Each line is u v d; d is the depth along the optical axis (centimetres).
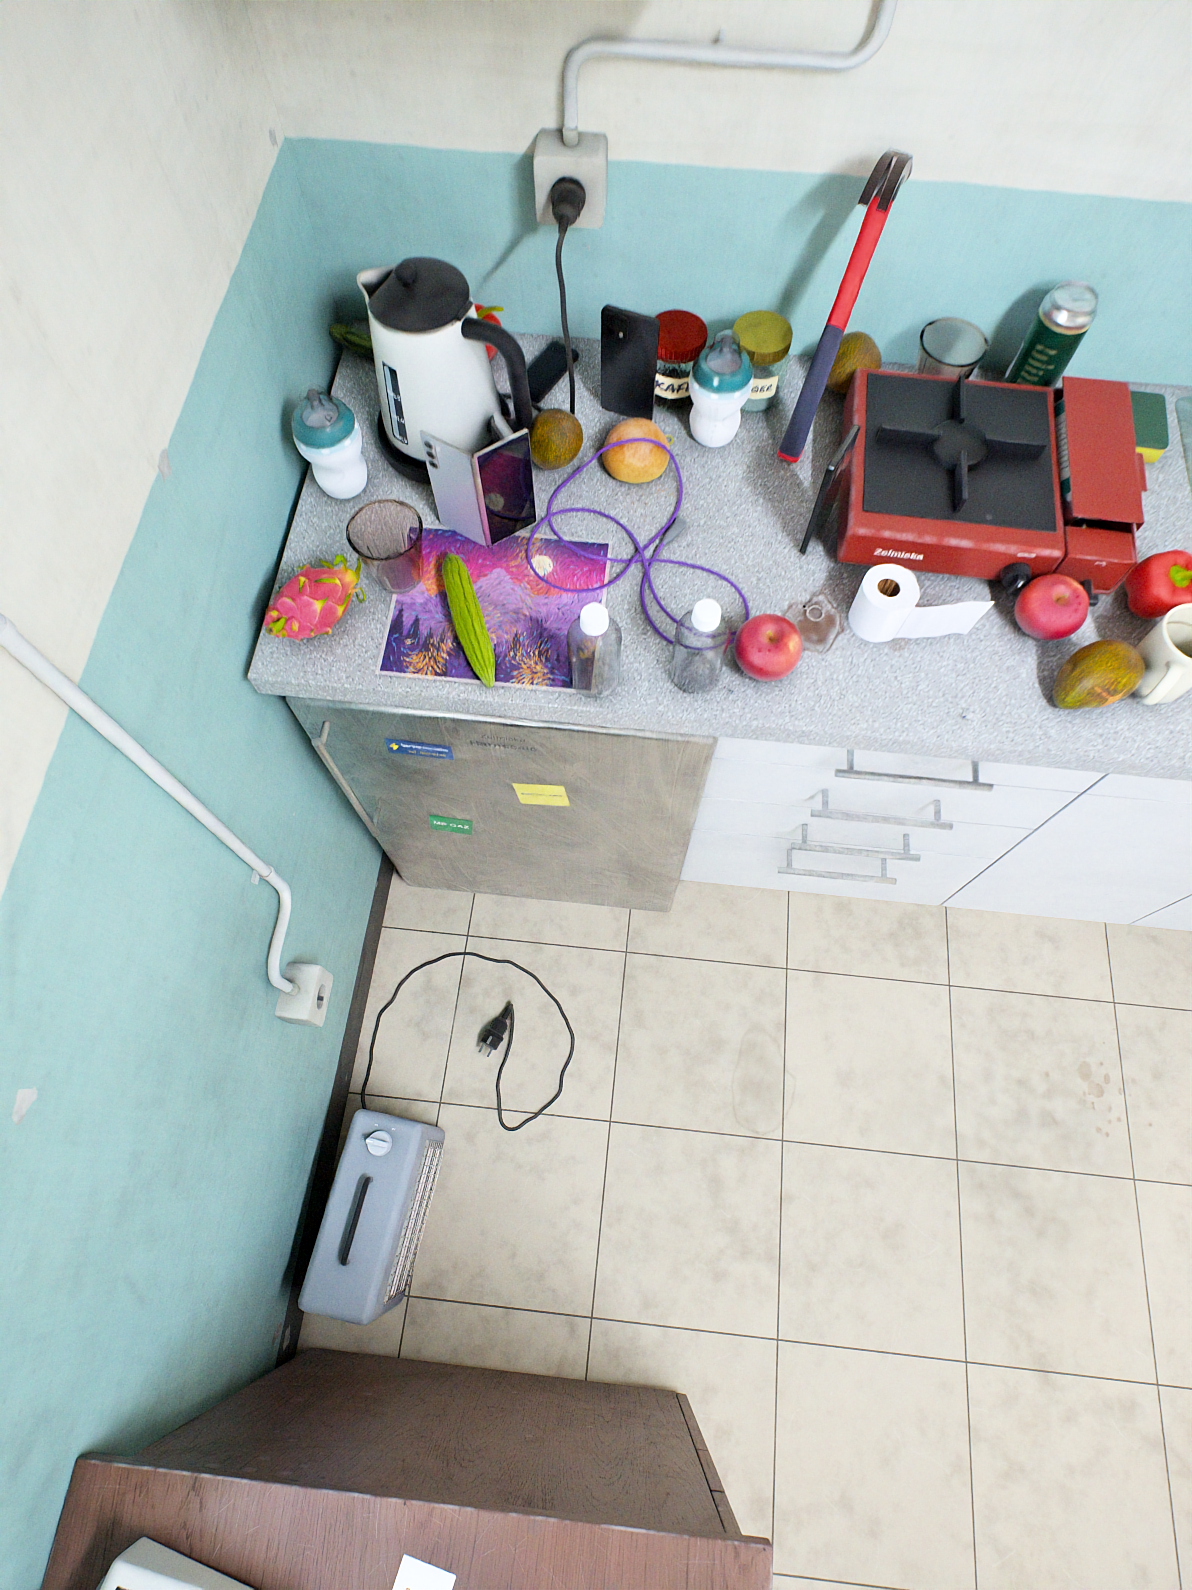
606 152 105.6
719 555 116.3
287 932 135.8
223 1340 126.6
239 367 103.7
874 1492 151.9
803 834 143.4
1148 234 109.5
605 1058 179.0
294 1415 117.1
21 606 71.7
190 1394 117.5
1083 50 93.0
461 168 110.7
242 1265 130.8
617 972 185.6
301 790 135.8
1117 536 108.2
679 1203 168.9
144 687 90.5
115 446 81.9
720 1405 156.6
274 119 106.4
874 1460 153.7
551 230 116.8
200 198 92.1
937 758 118.7
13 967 75.0
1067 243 111.5
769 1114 175.1
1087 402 114.1
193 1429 107.2
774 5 92.2
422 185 113.2
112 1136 92.7
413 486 120.5
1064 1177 171.0
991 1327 161.4
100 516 80.7
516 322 130.1
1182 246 110.4
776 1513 150.8
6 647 68.4
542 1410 133.0
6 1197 76.9
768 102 100.5
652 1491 103.7
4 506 68.8
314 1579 87.6
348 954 167.5
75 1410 90.8
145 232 83.3
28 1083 78.4
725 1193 169.6
